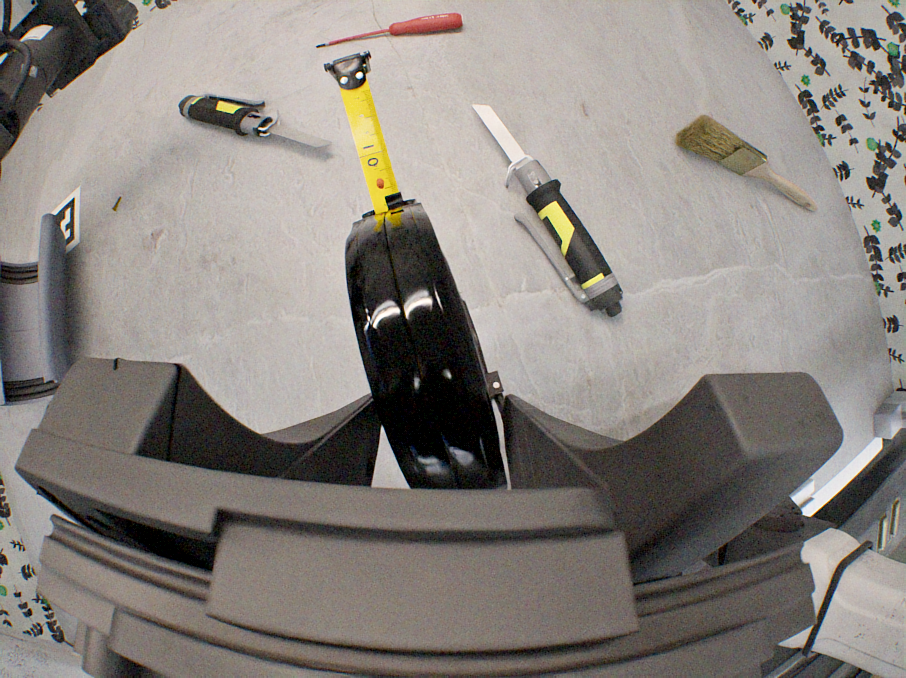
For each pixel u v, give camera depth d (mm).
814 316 360
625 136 372
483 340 357
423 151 370
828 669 388
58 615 325
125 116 378
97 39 168
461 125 372
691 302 360
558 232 341
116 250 364
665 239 364
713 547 53
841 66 267
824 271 364
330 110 373
